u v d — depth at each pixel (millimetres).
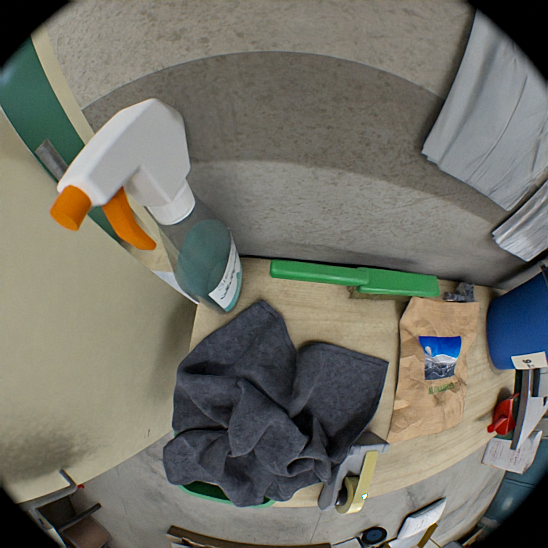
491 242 166
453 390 203
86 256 164
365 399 225
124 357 254
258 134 128
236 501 130
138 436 272
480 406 180
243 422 165
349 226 225
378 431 205
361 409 217
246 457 180
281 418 166
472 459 469
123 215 73
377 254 275
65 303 139
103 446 163
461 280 303
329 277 230
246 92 93
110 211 69
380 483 159
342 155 135
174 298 404
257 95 95
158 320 353
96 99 69
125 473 616
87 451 124
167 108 70
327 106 97
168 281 1187
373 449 155
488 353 226
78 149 653
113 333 227
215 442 167
